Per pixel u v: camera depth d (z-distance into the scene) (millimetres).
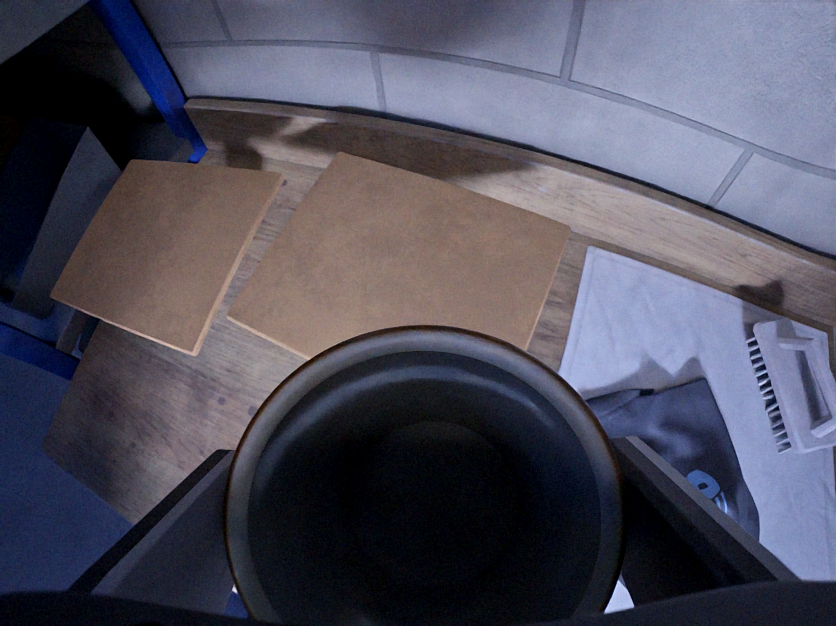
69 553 1128
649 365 455
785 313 465
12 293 516
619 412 430
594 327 478
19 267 535
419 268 366
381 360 94
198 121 580
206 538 73
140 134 631
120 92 605
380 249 376
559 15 309
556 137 442
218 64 494
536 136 452
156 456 450
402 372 104
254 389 477
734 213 415
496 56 376
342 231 386
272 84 508
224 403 473
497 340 89
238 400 473
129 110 650
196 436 458
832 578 344
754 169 353
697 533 53
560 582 85
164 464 446
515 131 457
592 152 439
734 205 406
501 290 353
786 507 373
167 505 68
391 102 481
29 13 338
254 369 487
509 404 106
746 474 393
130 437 461
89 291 386
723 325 466
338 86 482
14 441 1300
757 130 316
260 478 87
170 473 442
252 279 373
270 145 587
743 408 423
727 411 424
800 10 236
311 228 390
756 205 389
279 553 90
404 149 508
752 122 312
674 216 430
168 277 383
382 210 392
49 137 528
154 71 485
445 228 380
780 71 267
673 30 277
